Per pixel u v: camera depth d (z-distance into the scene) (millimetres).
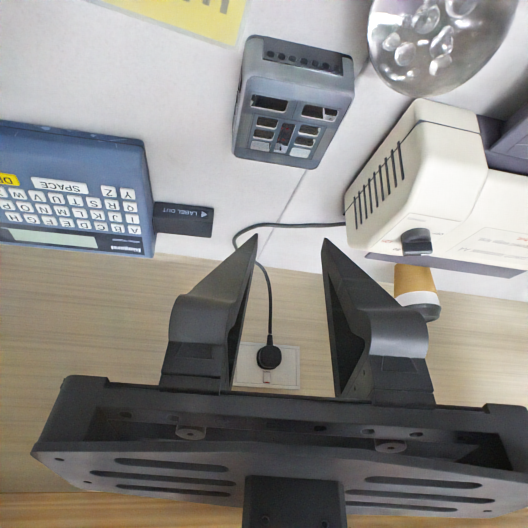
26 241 439
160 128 336
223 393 113
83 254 571
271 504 96
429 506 124
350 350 156
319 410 107
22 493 448
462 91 291
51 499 418
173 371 112
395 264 563
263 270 591
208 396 109
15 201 379
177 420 111
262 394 113
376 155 341
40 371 505
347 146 351
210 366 114
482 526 355
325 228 495
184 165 384
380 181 327
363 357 123
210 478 106
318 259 586
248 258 156
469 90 290
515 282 647
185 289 594
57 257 560
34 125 328
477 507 115
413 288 515
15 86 298
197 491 124
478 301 738
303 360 605
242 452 86
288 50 253
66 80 292
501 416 108
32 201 379
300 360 604
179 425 117
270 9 238
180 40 259
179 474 105
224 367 124
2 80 293
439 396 646
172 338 119
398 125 308
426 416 107
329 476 97
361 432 110
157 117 324
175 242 546
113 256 582
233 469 98
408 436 110
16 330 513
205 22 246
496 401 672
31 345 512
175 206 443
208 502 132
